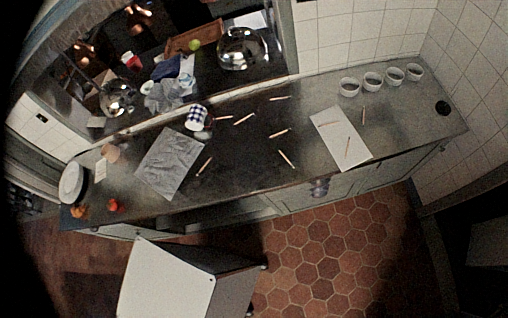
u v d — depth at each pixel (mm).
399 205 1505
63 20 228
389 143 788
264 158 829
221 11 2682
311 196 1179
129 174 883
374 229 1458
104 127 977
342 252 1421
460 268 1192
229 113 951
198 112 889
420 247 1338
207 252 1132
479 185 753
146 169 880
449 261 1241
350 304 1245
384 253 1370
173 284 666
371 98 891
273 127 887
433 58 881
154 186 836
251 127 901
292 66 922
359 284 1300
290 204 1241
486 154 691
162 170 865
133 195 831
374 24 786
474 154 770
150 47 2806
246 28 943
